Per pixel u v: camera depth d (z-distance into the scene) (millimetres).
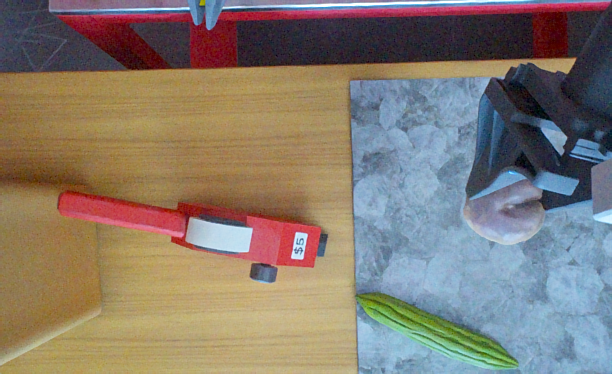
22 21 1636
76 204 565
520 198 391
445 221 660
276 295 662
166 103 673
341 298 661
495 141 357
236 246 516
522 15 1297
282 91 672
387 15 693
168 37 1630
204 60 1404
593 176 250
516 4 660
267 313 662
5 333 458
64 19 680
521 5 669
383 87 668
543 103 315
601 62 292
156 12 660
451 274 658
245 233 523
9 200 481
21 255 495
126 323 663
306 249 583
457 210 661
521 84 346
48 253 545
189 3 426
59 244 571
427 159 664
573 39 1616
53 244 557
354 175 664
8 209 479
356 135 666
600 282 656
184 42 1629
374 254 660
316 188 667
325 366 658
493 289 657
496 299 656
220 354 660
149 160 671
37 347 663
